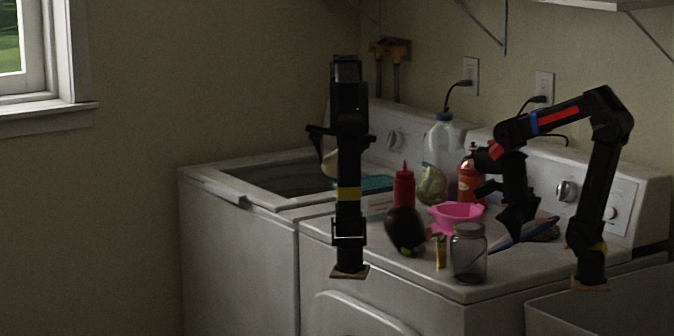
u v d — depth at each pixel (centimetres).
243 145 401.8
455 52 378.5
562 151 327.0
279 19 399.9
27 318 371.4
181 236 388.8
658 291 303.0
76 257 376.5
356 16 416.6
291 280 335.1
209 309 379.8
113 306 386.9
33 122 358.8
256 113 402.2
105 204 378.4
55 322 376.9
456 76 379.8
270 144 407.6
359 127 268.5
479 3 365.8
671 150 312.7
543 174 327.2
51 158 365.5
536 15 346.4
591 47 330.6
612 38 323.8
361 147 296.2
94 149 372.7
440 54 384.7
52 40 367.9
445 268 288.2
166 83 381.8
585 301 289.1
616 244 304.5
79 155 370.3
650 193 300.0
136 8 371.2
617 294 294.9
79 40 361.4
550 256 295.9
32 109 357.0
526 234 284.6
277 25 400.0
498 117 366.3
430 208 318.6
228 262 364.6
